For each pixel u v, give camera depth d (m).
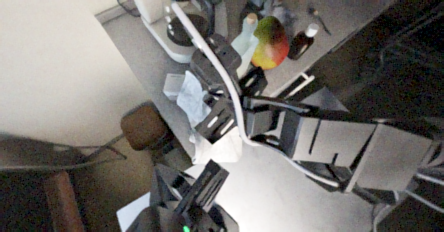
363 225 0.456
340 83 1.449
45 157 0.862
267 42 0.337
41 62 0.495
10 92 0.506
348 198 0.482
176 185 0.192
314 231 0.450
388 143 0.117
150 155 1.203
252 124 0.153
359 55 1.572
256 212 0.467
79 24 0.480
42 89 0.563
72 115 0.748
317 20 0.513
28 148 0.735
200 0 0.308
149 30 0.472
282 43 0.341
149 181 1.135
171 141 1.243
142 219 0.100
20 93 0.527
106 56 0.621
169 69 0.438
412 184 0.497
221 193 0.485
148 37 0.482
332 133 0.119
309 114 0.124
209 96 0.246
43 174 0.974
